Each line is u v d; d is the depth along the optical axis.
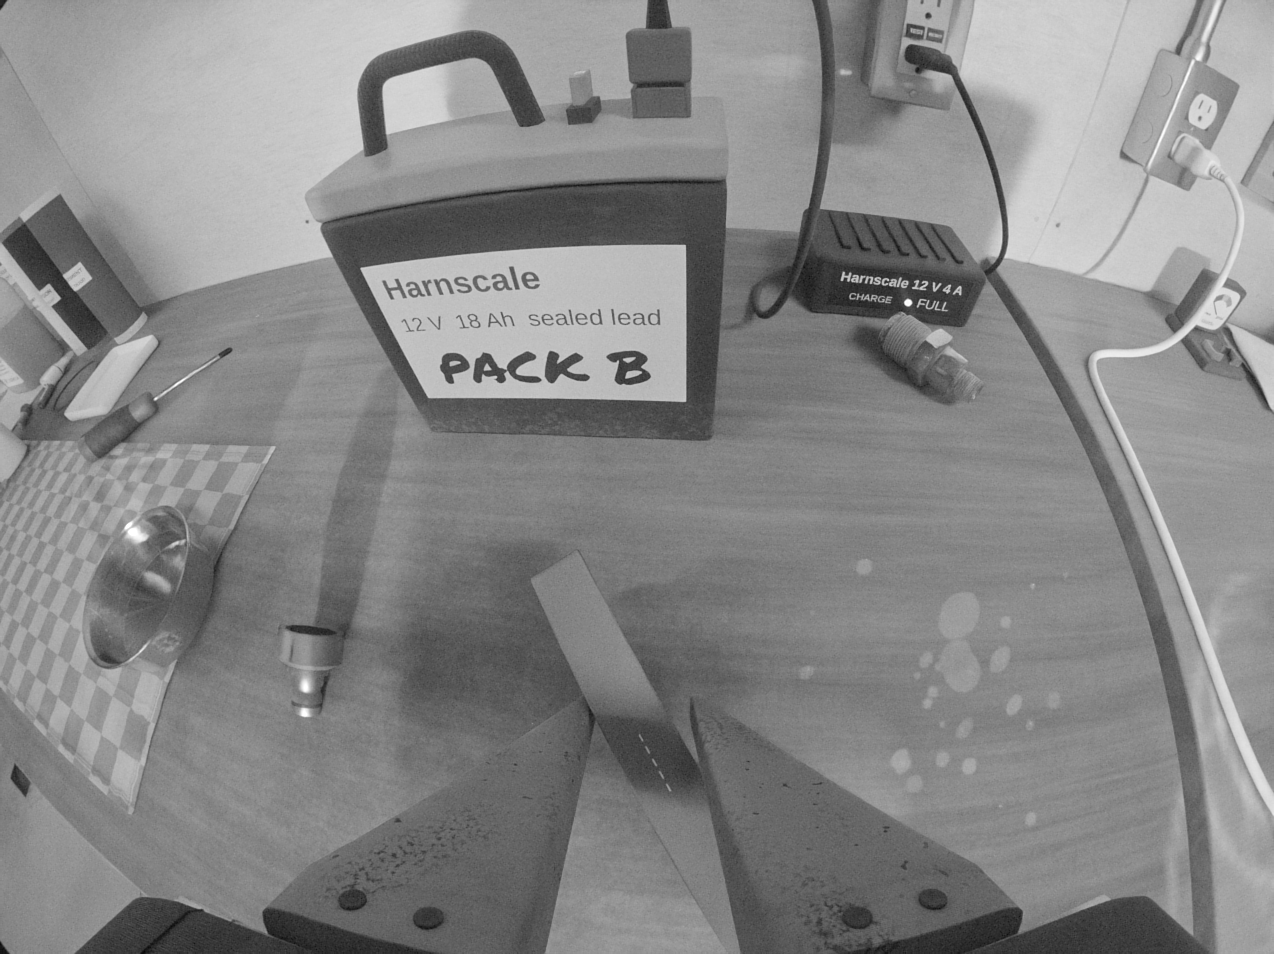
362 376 0.337
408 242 0.180
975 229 0.384
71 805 0.142
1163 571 0.199
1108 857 0.124
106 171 0.335
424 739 0.189
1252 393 0.279
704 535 0.242
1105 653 0.181
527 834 0.074
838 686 0.194
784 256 0.392
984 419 0.275
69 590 0.233
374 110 0.157
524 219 0.170
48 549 0.257
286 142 0.358
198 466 0.297
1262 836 0.096
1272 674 0.144
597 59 0.311
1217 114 0.174
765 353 0.318
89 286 0.383
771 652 0.206
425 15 0.274
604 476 0.267
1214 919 0.085
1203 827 0.117
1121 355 0.300
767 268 0.381
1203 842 0.113
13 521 0.282
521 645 0.214
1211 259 0.308
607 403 0.256
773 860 0.065
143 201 0.384
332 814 0.167
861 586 0.220
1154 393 0.282
